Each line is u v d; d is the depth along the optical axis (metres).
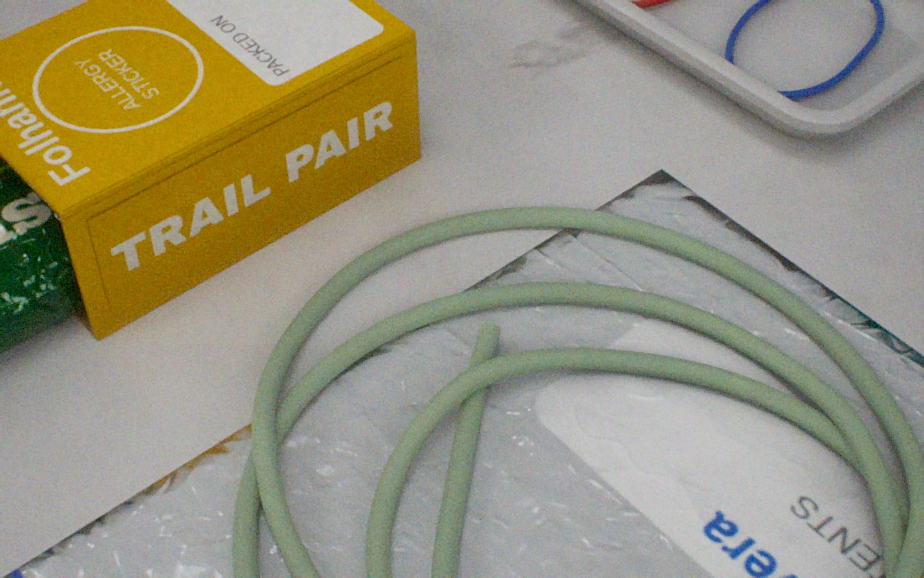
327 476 0.320
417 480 0.319
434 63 0.419
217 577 0.303
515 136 0.397
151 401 0.335
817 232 0.371
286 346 0.338
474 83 0.413
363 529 0.311
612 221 0.367
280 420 0.325
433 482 0.319
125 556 0.307
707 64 0.393
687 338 0.347
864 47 0.413
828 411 0.323
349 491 0.317
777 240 0.369
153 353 0.345
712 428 0.328
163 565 0.305
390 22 0.364
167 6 0.369
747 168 0.388
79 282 0.334
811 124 0.378
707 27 0.425
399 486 0.313
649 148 0.394
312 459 0.323
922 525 0.298
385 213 0.377
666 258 0.365
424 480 0.319
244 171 0.348
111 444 0.327
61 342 0.348
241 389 0.338
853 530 0.310
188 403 0.335
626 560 0.305
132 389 0.338
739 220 0.374
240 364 0.343
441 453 0.324
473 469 0.321
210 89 0.346
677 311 0.346
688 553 0.306
